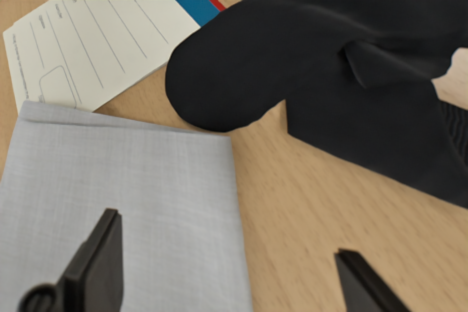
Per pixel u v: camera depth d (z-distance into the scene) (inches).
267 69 6.94
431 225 4.64
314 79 6.35
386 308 2.32
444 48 5.61
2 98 9.73
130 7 9.59
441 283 4.28
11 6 12.75
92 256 3.05
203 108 6.88
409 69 5.30
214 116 6.74
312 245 5.00
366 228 4.88
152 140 6.99
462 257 4.34
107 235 3.45
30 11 12.01
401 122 5.37
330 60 6.02
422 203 4.81
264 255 5.15
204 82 7.26
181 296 5.19
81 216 6.58
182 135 6.60
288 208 5.40
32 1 12.37
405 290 4.36
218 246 5.21
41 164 7.52
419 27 5.70
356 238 4.86
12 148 8.13
